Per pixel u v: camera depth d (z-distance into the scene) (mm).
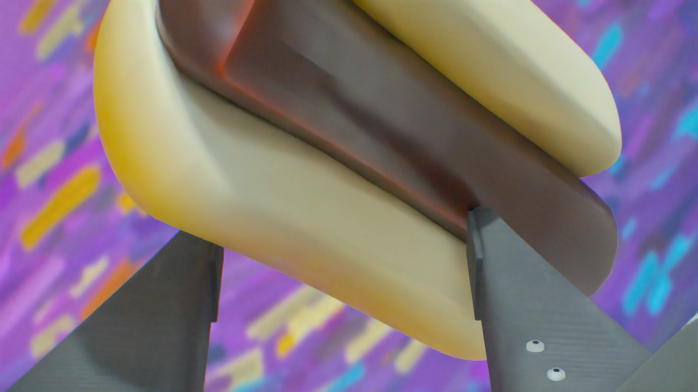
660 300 505
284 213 257
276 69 237
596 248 338
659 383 124
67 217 510
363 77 265
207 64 228
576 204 331
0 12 518
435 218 310
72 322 506
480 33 287
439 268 310
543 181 322
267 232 258
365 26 263
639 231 508
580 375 251
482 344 326
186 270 281
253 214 248
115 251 508
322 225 271
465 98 302
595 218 337
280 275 507
